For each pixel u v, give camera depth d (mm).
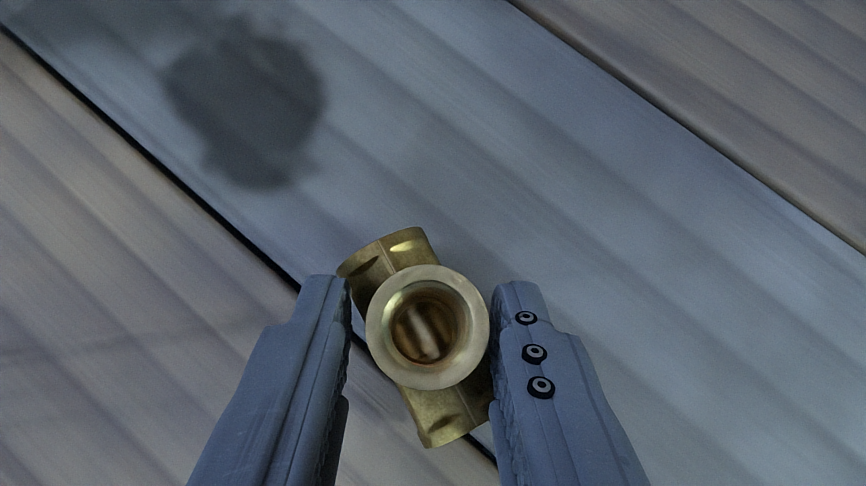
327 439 100
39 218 156
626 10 189
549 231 164
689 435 148
